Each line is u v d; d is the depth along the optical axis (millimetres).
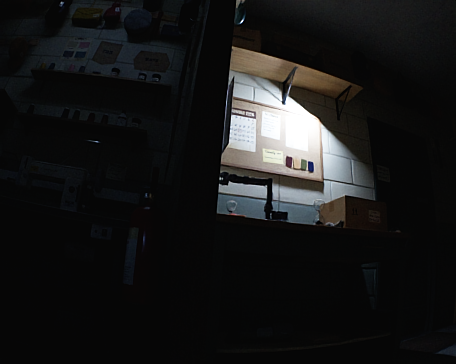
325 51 2328
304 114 2357
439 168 2745
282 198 2106
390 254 1553
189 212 923
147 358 1556
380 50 2747
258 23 2593
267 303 1855
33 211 1153
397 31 2420
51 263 1572
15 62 1806
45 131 1793
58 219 1269
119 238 1371
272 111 2287
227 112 1220
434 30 2234
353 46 2787
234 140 2124
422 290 2330
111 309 1256
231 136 2127
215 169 987
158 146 1982
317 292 1964
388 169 2603
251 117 2218
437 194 2615
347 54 2785
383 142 2662
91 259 1434
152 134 1995
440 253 2408
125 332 1575
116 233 1299
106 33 2144
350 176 2327
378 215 1741
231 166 2062
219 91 1082
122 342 1548
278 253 1385
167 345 782
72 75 1853
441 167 2674
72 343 1453
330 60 2309
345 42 2756
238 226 1375
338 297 1992
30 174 1381
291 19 2582
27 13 2009
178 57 2237
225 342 1366
